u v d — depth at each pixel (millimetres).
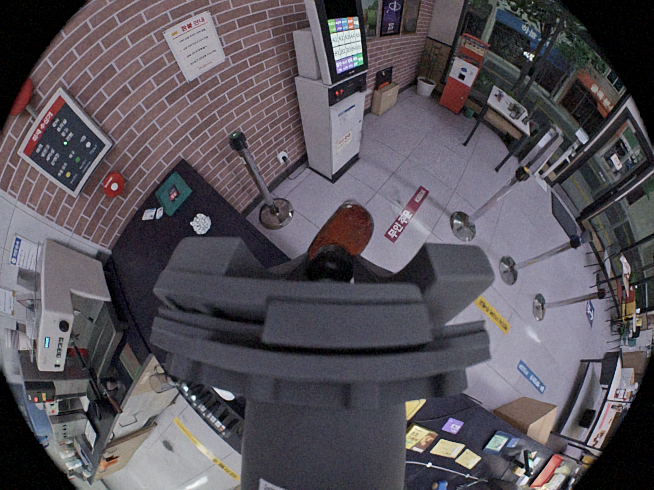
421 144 1945
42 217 234
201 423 1148
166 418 1126
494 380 1133
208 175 1116
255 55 722
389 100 2008
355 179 1807
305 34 641
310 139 1475
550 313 1226
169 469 842
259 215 1718
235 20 458
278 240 1655
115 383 458
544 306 1181
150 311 617
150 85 440
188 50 443
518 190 1730
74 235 456
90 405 391
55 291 245
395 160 1869
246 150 978
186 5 232
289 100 1185
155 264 681
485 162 1866
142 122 536
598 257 1218
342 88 962
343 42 692
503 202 1680
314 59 788
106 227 644
